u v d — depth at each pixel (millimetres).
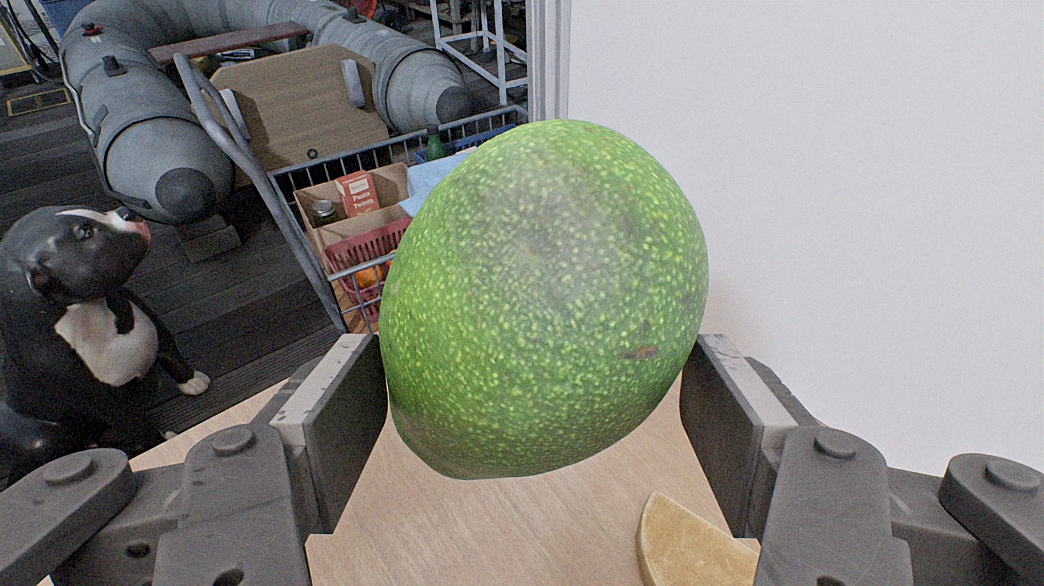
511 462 98
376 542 405
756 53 368
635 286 79
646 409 95
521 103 3211
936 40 290
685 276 83
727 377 92
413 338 91
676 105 438
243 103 1827
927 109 307
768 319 465
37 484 67
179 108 1726
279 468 69
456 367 86
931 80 299
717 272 486
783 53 355
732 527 88
